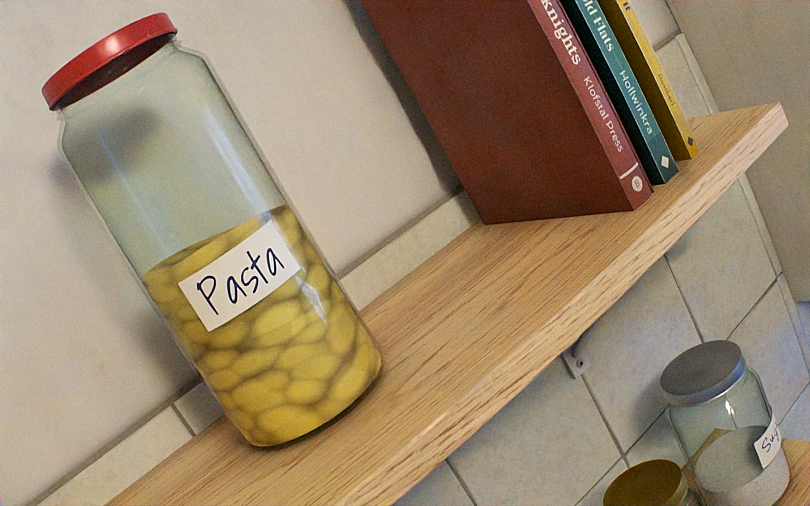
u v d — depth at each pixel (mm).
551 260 498
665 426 776
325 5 613
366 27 630
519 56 497
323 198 609
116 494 516
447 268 591
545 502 698
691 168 512
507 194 593
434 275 592
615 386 741
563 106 493
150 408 539
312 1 607
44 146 505
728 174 501
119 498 504
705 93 820
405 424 400
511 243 567
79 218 518
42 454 498
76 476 503
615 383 741
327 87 612
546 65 483
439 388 418
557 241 523
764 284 863
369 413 433
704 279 808
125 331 532
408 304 564
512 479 680
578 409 718
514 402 683
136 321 536
